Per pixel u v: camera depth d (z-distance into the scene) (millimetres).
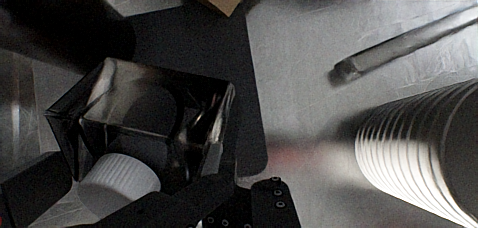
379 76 282
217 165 117
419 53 280
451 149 139
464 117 137
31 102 308
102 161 124
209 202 87
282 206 80
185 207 78
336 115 282
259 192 89
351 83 283
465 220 151
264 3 297
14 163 302
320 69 287
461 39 278
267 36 294
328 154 279
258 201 84
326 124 282
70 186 147
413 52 281
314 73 287
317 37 290
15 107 307
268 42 293
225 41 293
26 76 311
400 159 190
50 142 299
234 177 111
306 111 284
